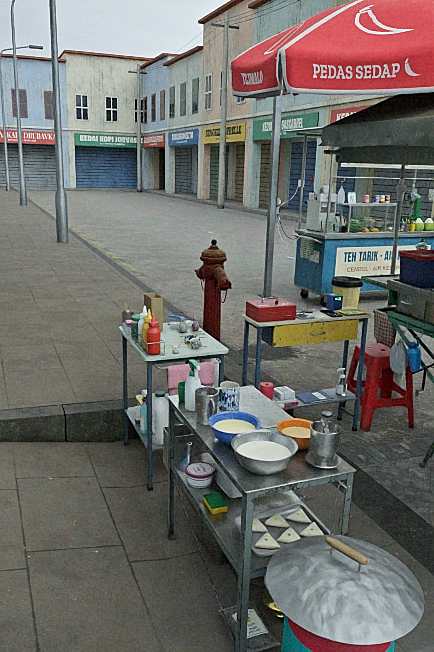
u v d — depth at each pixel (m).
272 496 2.295
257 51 3.550
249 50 3.656
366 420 3.796
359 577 1.575
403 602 1.538
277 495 2.303
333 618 1.481
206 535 2.571
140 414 3.129
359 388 3.719
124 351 3.358
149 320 2.887
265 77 3.169
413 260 3.366
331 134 3.288
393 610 1.508
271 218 7.361
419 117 2.656
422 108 2.860
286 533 2.025
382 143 2.873
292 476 1.868
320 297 7.160
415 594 1.587
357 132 3.078
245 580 1.868
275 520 2.099
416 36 2.693
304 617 1.501
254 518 2.112
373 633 1.455
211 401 2.173
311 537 1.802
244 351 3.532
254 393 2.544
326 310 3.617
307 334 3.426
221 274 4.834
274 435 1.985
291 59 2.914
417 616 1.525
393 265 4.056
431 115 2.603
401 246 7.341
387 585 1.567
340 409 3.933
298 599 1.542
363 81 2.789
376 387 3.765
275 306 3.336
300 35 2.979
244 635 1.931
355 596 1.521
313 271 7.192
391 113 2.995
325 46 2.874
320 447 1.881
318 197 7.149
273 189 7.265
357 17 2.964
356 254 7.116
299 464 1.945
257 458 1.873
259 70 3.236
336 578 1.572
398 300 3.561
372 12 2.945
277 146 7.133
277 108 7.003
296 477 1.863
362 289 7.290
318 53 2.846
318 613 1.497
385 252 7.272
